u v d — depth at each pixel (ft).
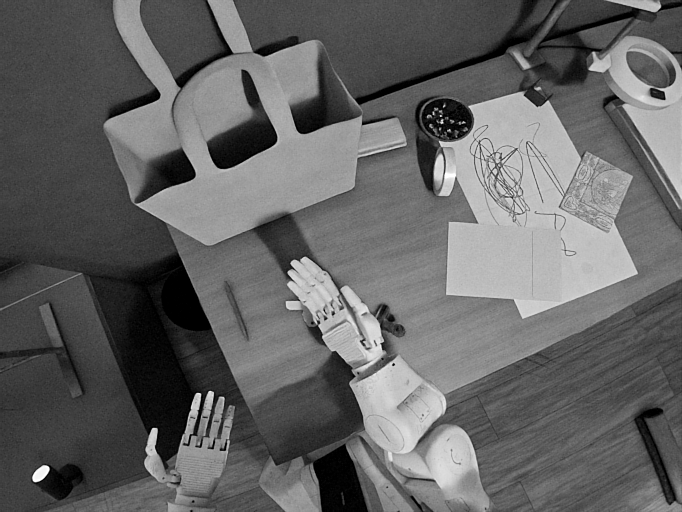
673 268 2.563
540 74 2.807
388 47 2.471
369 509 2.686
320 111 2.416
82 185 2.552
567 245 2.593
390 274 2.571
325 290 1.800
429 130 2.685
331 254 2.595
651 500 4.967
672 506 4.936
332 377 2.467
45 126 1.887
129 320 4.603
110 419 3.831
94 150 2.261
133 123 1.786
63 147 2.106
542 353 5.345
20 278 4.068
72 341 3.961
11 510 3.655
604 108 2.762
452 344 2.495
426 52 2.694
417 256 2.589
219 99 1.907
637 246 2.590
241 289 2.561
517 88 2.787
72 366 3.890
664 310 5.421
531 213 2.630
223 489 5.080
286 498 3.919
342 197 2.658
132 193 1.674
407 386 1.689
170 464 5.134
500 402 5.244
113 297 4.489
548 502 5.007
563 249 2.589
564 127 2.735
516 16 2.629
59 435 3.801
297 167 1.912
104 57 1.654
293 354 2.492
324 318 1.846
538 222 2.620
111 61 1.694
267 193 2.035
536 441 5.150
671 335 5.360
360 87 2.823
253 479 5.102
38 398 3.863
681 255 2.577
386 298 2.545
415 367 2.474
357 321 1.589
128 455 3.772
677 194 2.549
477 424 5.199
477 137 2.722
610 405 5.213
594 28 2.883
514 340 2.496
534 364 5.321
